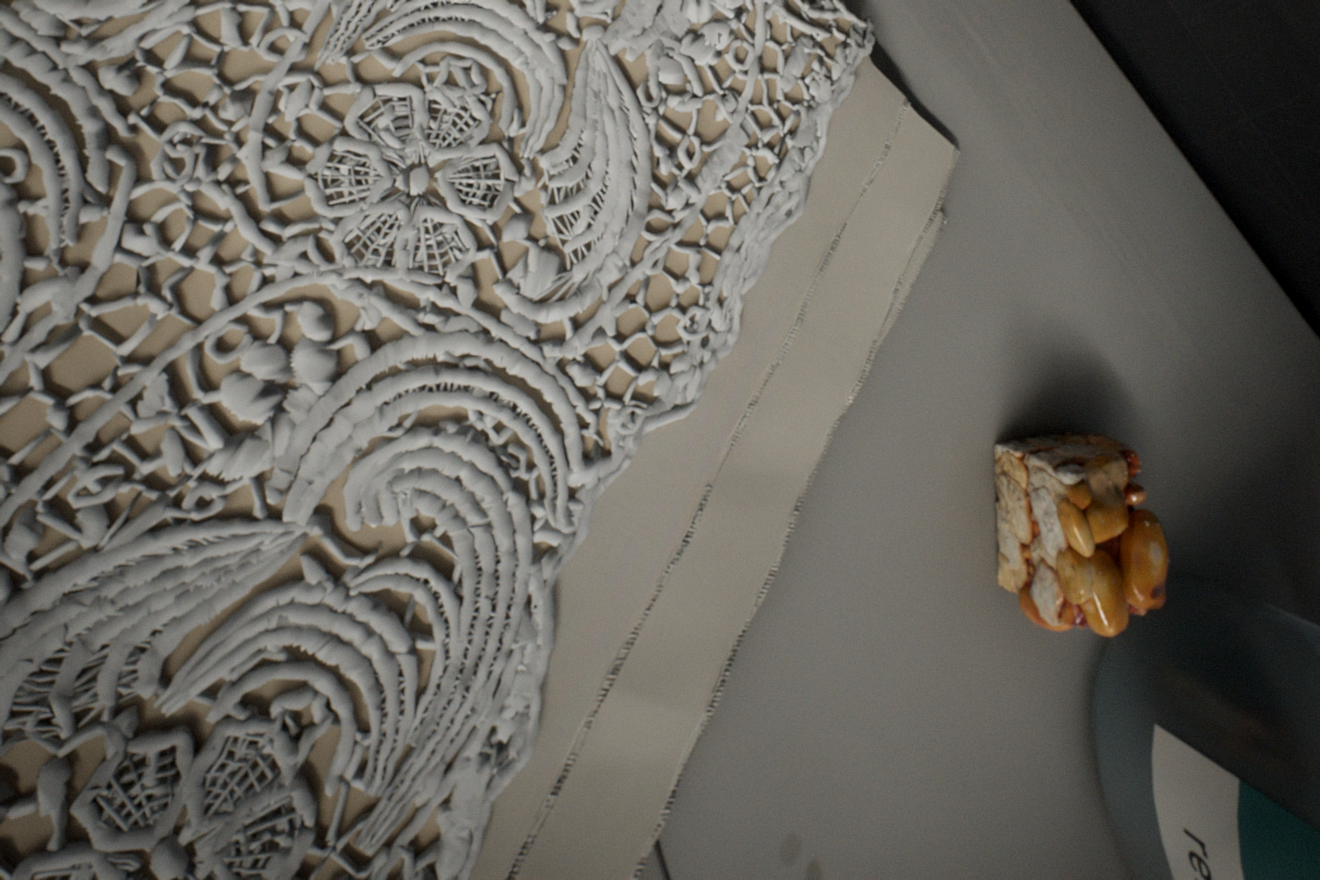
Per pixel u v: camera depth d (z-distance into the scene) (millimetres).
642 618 123
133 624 95
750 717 133
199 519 100
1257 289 206
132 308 101
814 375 145
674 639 127
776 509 138
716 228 137
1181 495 182
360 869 101
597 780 119
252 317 106
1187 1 177
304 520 103
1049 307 176
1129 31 193
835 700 140
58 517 94
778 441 141
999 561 158
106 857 90
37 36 102
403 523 108
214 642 97
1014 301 172
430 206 117
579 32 132
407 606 107
